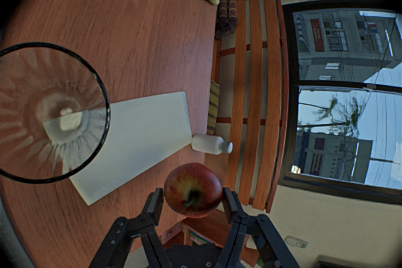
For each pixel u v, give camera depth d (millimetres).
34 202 66
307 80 636
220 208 989
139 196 181
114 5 102
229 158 883
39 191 72
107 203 138
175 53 205
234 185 864
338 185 559
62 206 91
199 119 292
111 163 142
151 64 171
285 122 659
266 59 743
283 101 659
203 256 64
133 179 171
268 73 703
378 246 305
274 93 692
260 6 708
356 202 446
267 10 645
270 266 59
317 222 573
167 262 55
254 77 756
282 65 687
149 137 188
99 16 94
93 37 98
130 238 82
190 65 242
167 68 197
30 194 64
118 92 140
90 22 89
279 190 728
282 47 628
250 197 843
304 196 635
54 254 71
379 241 310
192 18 221
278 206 727
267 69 746
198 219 853
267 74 750
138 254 909
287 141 720
